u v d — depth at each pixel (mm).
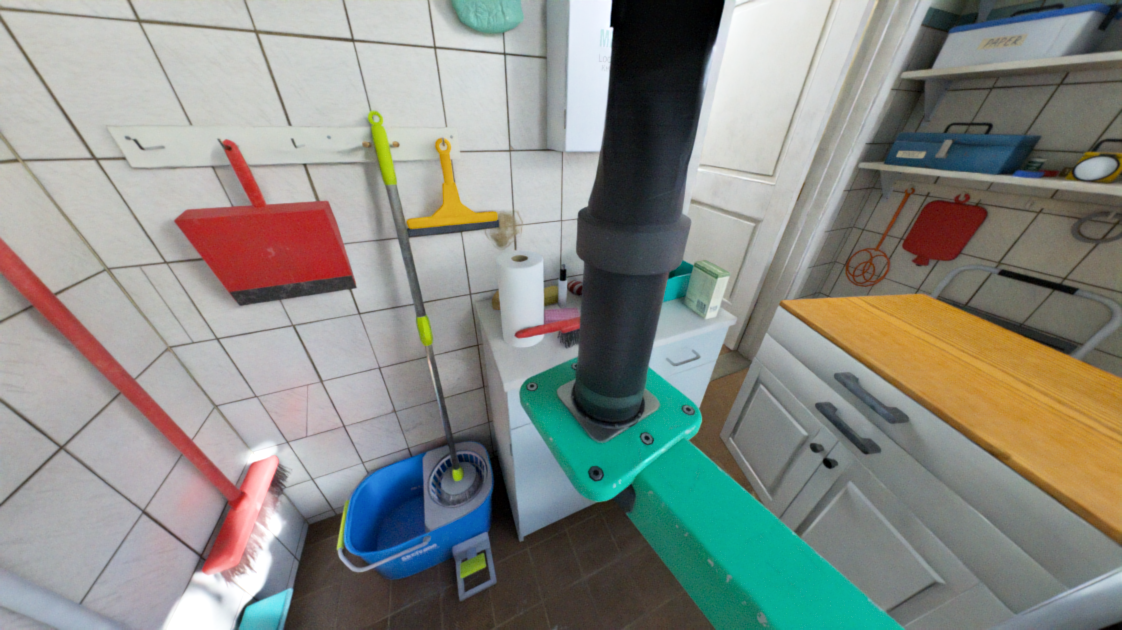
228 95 581
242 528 731
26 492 458
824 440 973
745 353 2010
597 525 1171
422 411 1115
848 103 1320
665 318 917
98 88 521
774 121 1591
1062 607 606
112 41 505
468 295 969
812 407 1010
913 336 938
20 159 524
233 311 746
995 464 617
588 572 1048
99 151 552
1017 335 951
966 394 737
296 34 579
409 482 1179
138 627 564
